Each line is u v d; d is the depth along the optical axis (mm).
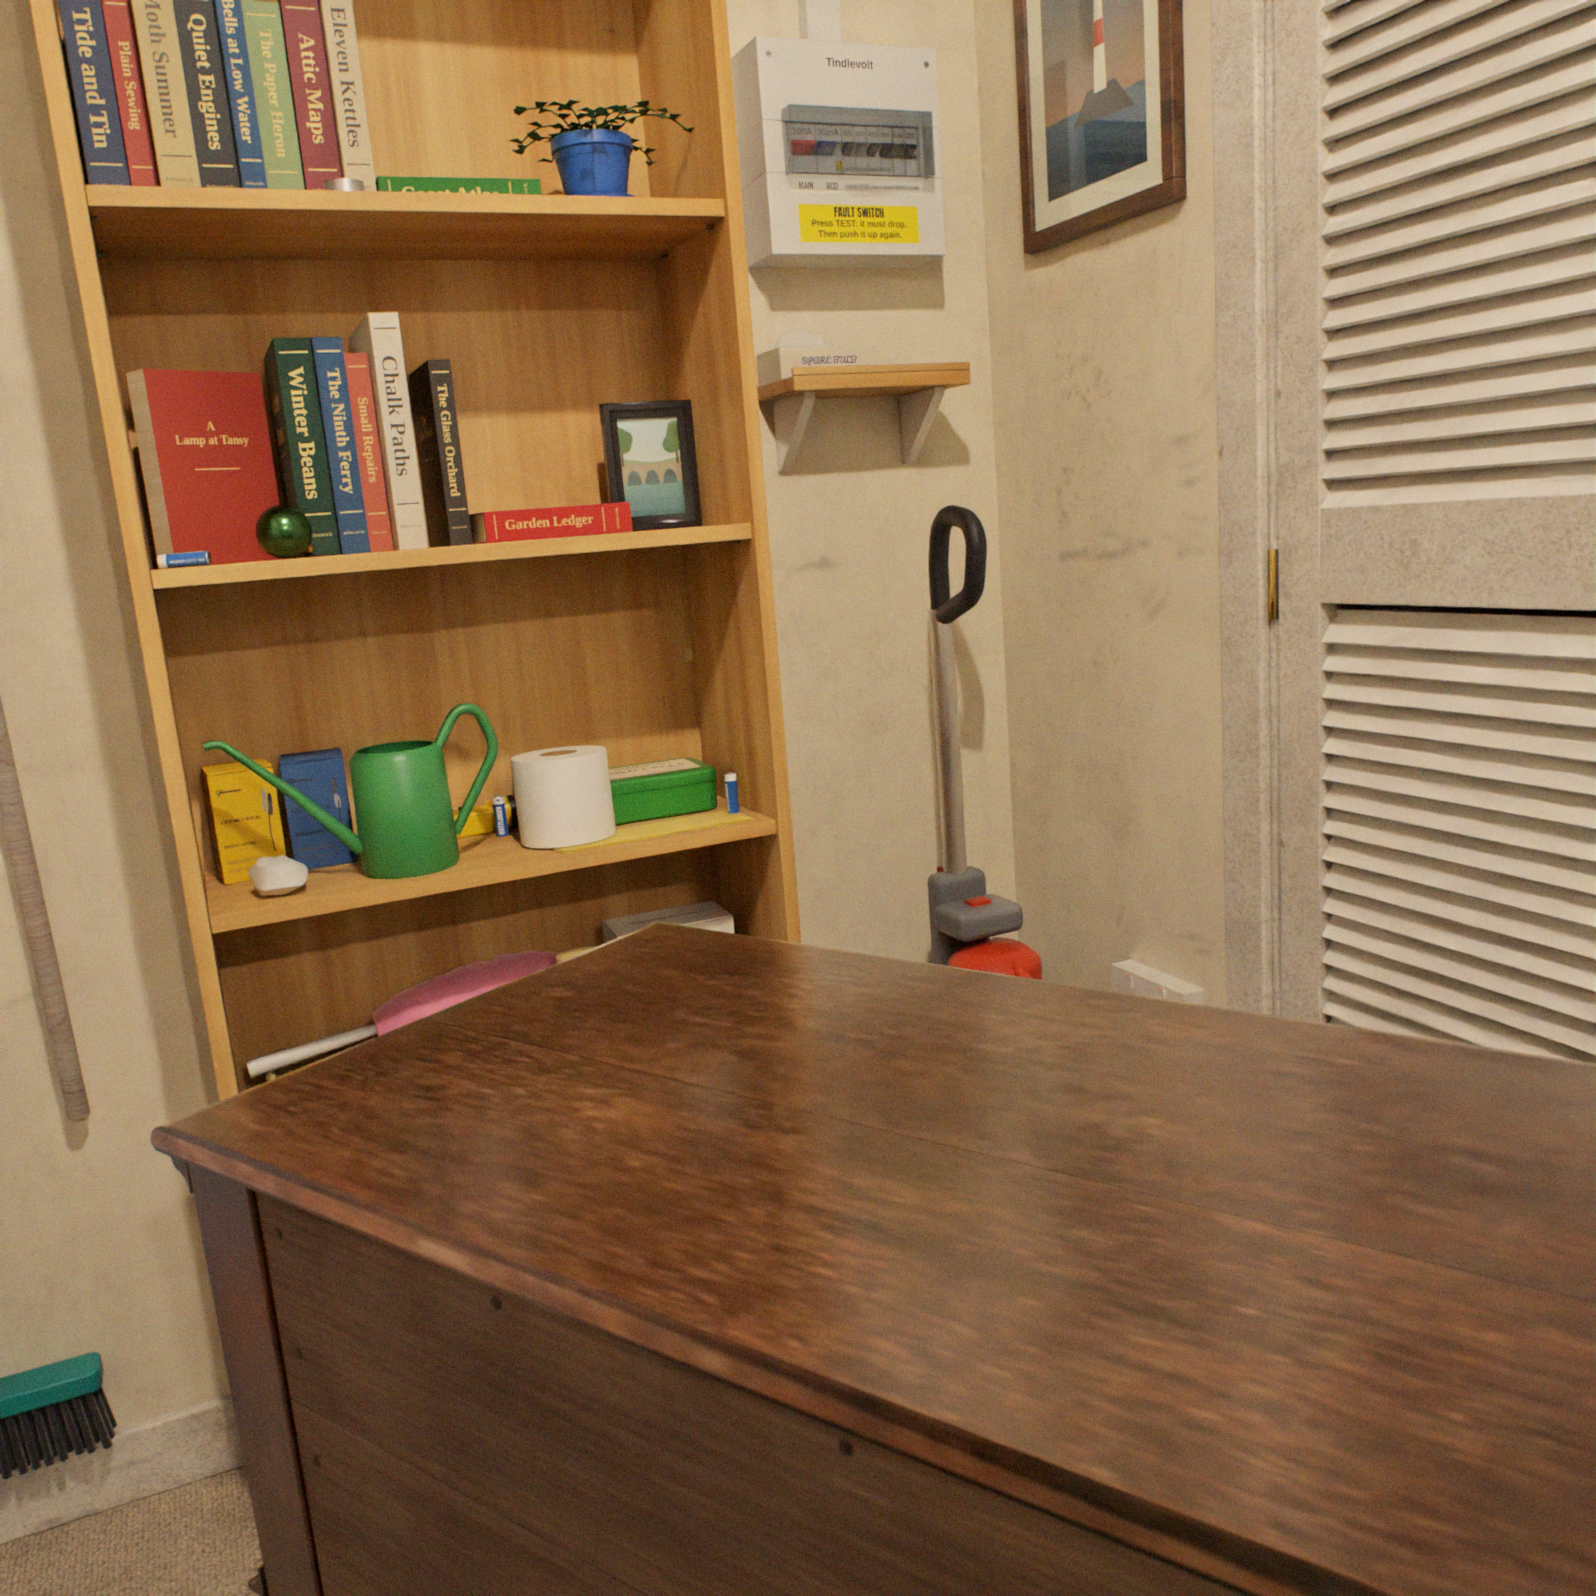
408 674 1641
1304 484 1444
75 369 1475
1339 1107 702
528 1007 950
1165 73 1509
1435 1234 578
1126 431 1691
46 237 1446
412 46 1539
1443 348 1286
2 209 1426
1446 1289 539
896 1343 532
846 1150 698
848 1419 512
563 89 1614
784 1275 587
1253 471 1486
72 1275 1612
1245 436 1489
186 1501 1659
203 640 1542
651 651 1763
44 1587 1536
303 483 1410
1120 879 1842
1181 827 1710
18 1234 1581
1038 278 1805
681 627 1775
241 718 1571
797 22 1747
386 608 1619
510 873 1487
